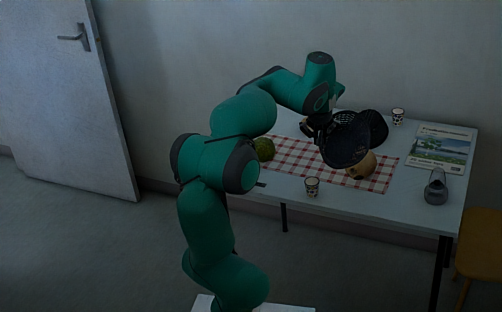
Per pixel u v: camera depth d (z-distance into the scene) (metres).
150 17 2.536
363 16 2.103
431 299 1.915
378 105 2.288
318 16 2.183
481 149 2.191
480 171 2.247
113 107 2.800
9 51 2.876
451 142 2.061
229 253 1.298
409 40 2.076
